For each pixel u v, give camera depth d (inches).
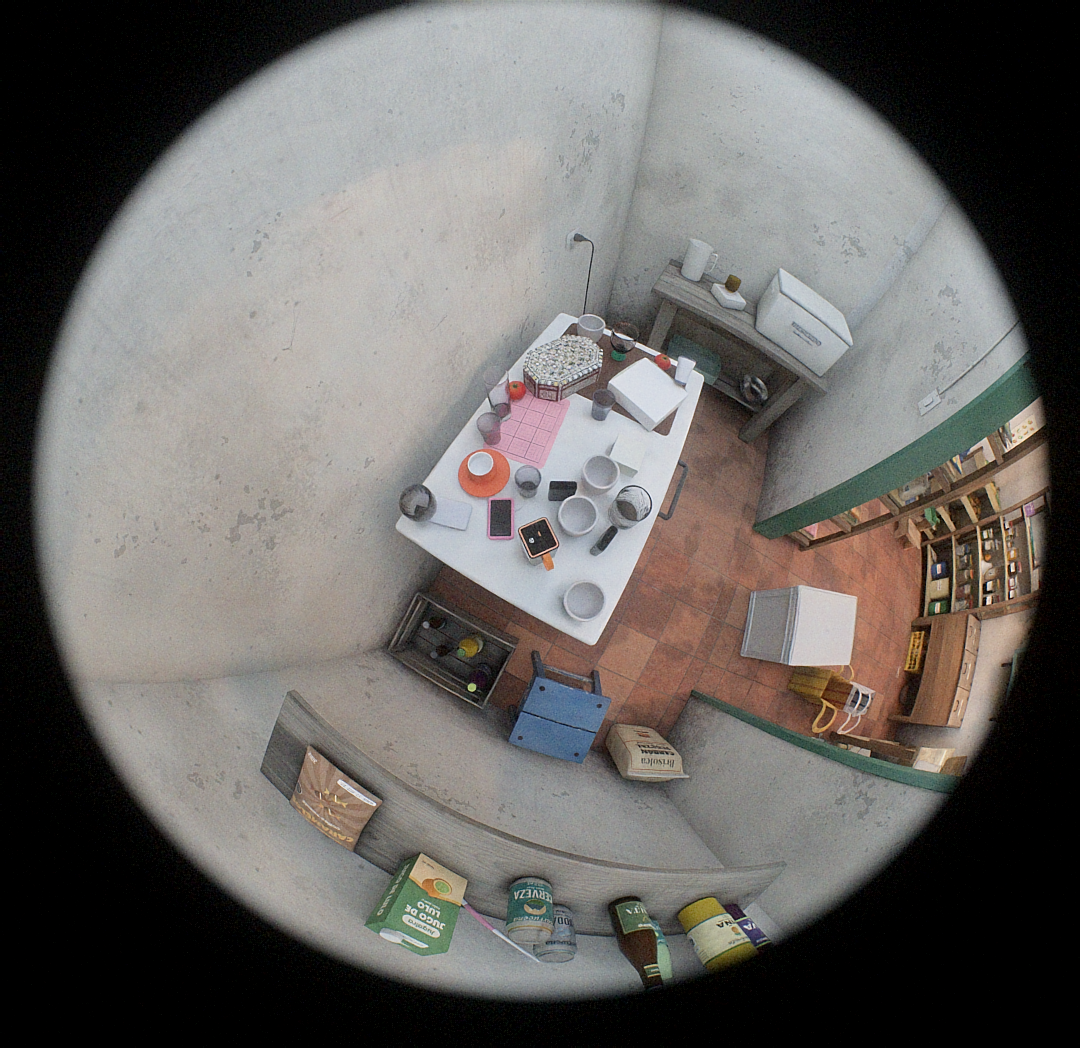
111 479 4.18
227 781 5.81
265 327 10.80
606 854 16.34
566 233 34.29
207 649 12.22
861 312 33.53
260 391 12.62
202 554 11.54
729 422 73.86
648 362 33.68
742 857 12.07
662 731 48.03
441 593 58.13
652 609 57.52
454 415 37.08
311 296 12.47
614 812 25.81
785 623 43.25
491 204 19.85
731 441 71.73
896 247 15.58
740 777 24.23
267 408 13.67
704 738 37.63
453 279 22.97
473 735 35.27
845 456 37.13
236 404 11.32
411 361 24.76
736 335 46.50
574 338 33.26
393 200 12.41
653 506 29.64
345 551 28.20
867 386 33.02
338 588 29.17
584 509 28.29
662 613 57.19
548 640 55.50
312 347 14.74
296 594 22.50
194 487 10.09
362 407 22.13
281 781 9.00
